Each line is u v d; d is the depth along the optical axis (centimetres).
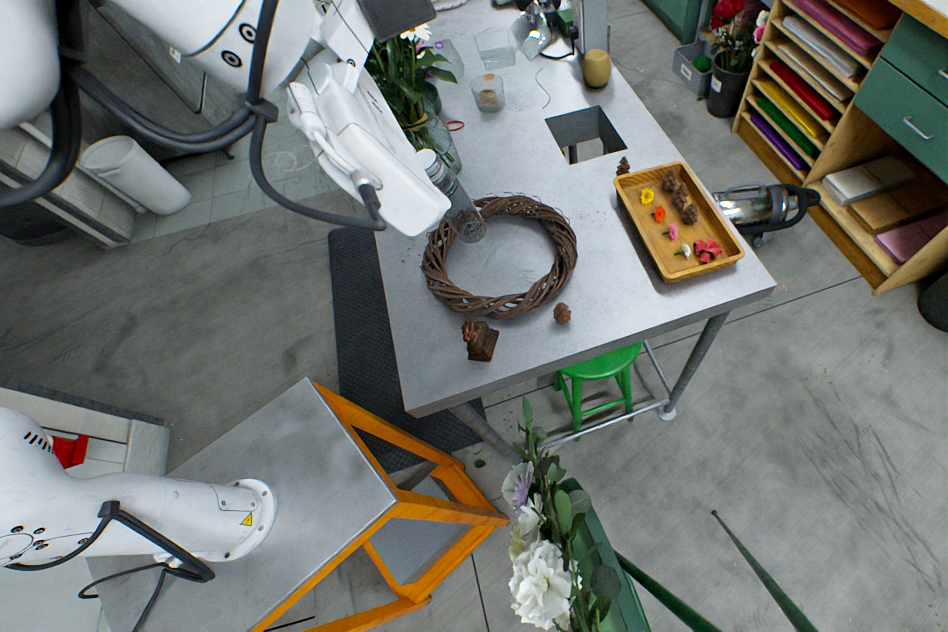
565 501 25.8
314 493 60.4
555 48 111.2
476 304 68.6
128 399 165.6
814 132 181.2
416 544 114.3
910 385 158.0
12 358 176.4
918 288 178.6
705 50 257.3
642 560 132.9
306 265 195.6
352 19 22.6
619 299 72.2
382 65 68.1
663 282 73.6
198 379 168.8
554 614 25.2
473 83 104.7
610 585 26.7
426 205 25.7
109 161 198.8
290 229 207.0
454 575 132.6
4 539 32.9
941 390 156.6
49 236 203.6
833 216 183.9
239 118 22.1
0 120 14.9
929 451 146.2
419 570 113.4
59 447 113.8
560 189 85.6
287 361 171.5
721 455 147.8
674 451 149.0
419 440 111.7
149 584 55.5
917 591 126.6
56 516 35.6
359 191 21.1
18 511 33.2
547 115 97.5
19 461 35.3
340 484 60.9
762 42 188.4
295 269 194.7
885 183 183.3
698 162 220.7
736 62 207.0
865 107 150.8
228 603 54.1
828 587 127.9
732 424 153.0
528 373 67.9
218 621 53.2
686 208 77.9
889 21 141.9
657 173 83.6
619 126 94.7
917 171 193.9
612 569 26.8
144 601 54.6
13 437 36.7
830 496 140.2
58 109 18.2
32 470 35.5
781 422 152.8
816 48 165.3
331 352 172.8
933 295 165.0
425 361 67.7
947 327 165.2
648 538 135.9
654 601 127.6
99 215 194.6
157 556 53.9
